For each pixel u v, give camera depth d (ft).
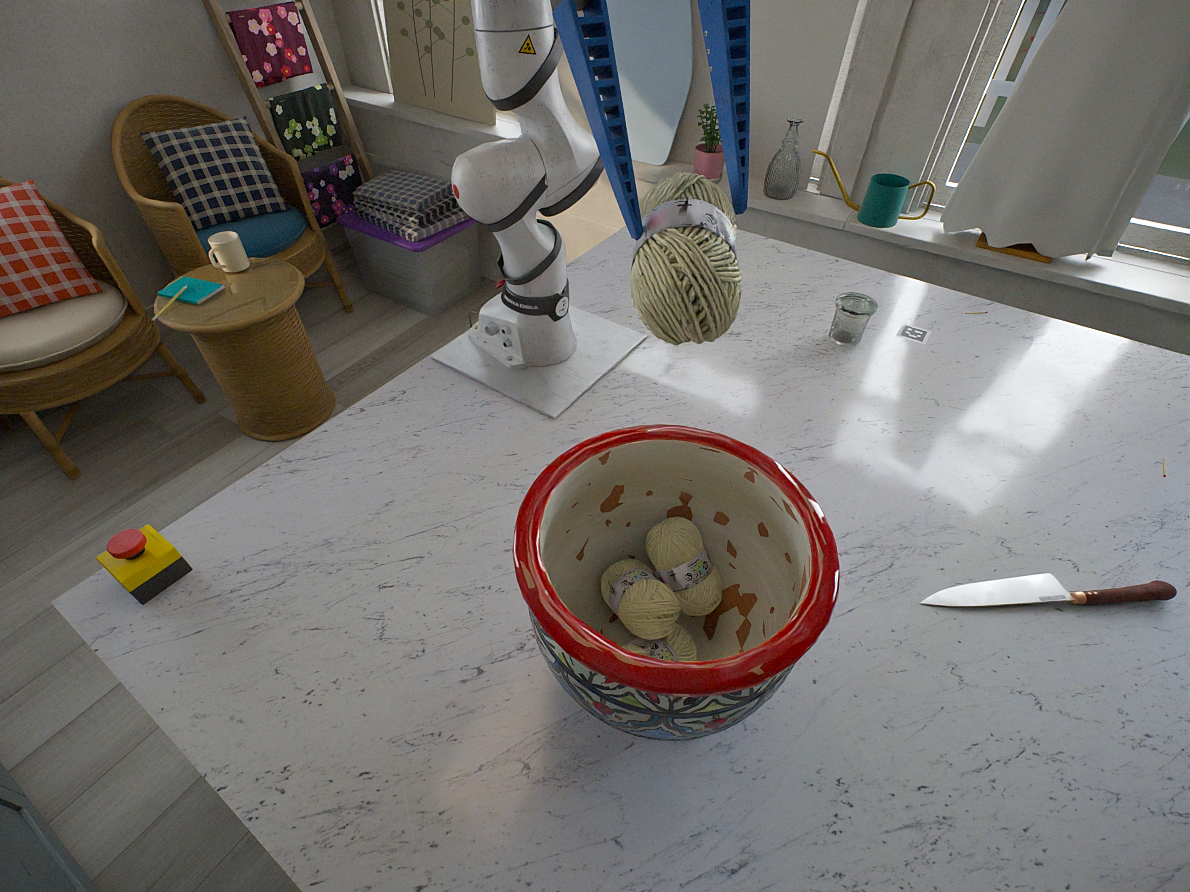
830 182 6.221
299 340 6.397
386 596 2.631
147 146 7.418
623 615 2.177
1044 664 2.427
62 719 4.635
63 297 6.168
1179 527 2.922
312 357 6.705
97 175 7.125
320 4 8.451
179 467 6.505
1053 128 4.718
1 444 6.744
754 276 4.628
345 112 8.666
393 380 3.702
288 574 2.709
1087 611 2.597
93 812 4.194
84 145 6.923
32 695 4.766
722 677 1.489
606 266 4.732
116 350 6.147
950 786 2.110
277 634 2.503
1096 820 2.042
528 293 3.459
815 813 2.047
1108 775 2.141
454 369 3.769
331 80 8.427
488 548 2.813
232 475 6.425
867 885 1.908
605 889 1.896
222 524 2.908
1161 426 3.432
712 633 2.400
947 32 5.044
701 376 3.744
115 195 7.342
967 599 2.616
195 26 7.355
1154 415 3.498
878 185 5.579
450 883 1.906
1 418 6.802
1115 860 1.964
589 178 3.175
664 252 1.080
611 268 4.709
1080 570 2.744
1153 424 3.443
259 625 2.532
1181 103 4.403
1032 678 2.386
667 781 2.114
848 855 1.964
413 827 2.013
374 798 2.074
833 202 6.201
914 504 3.015
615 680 1.507
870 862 1.951
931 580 2.701
